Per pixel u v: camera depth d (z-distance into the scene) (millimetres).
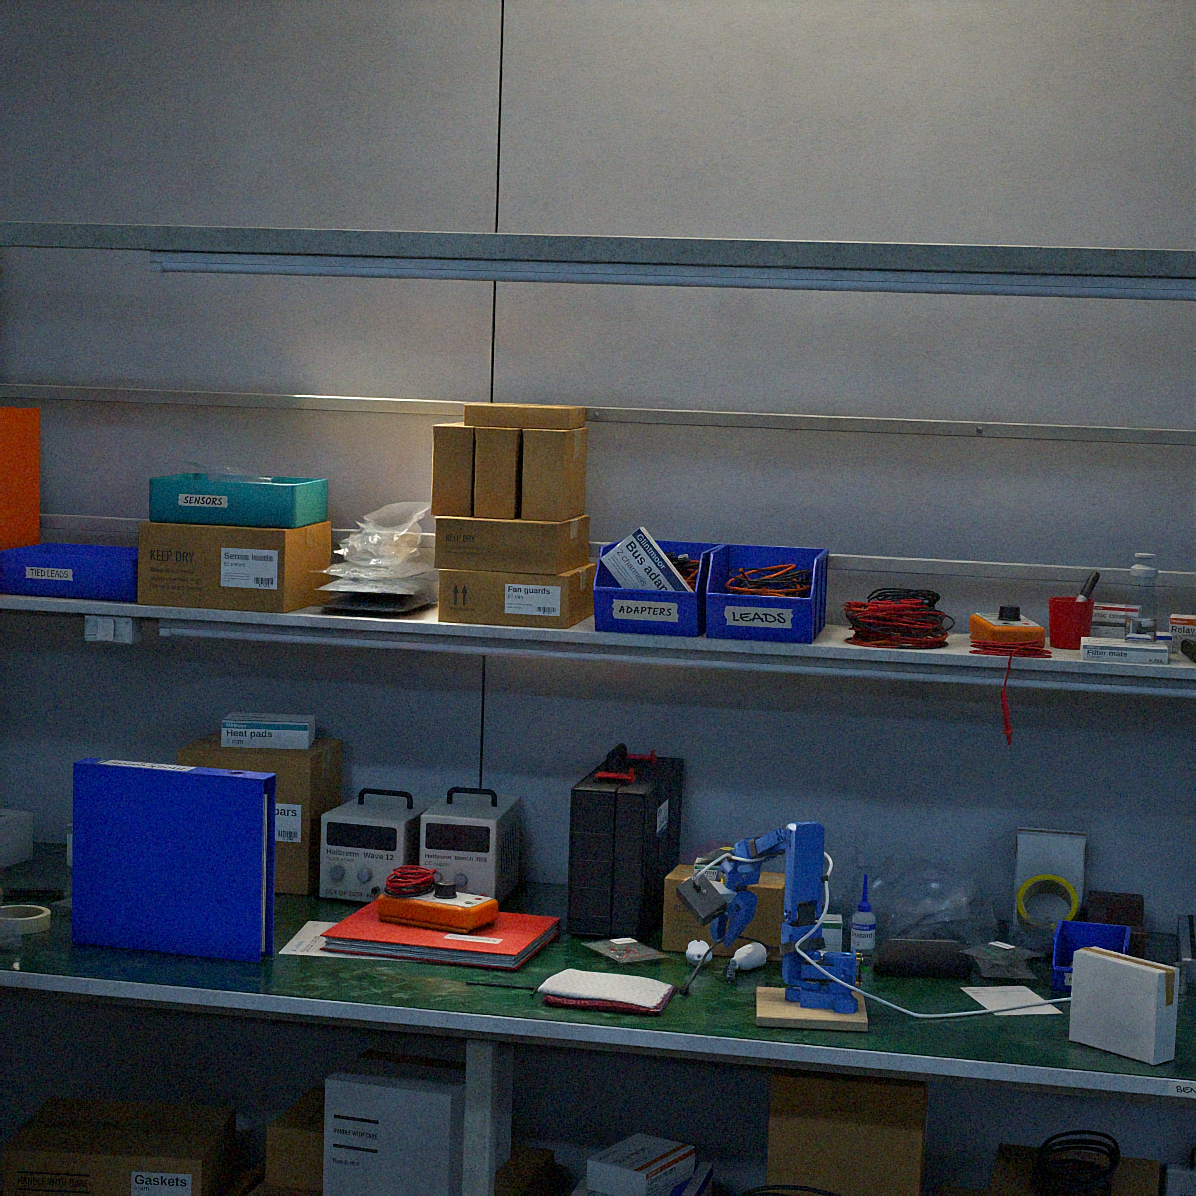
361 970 3580
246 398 4177
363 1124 3806
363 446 4220
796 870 3409
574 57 4073
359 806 4068
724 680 4126
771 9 3996
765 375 4059
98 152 4268
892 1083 3666
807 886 3422
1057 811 4029
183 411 4283
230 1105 4399
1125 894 3967
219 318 4252
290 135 4191
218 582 3965
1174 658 3746
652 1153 3841
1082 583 3983
